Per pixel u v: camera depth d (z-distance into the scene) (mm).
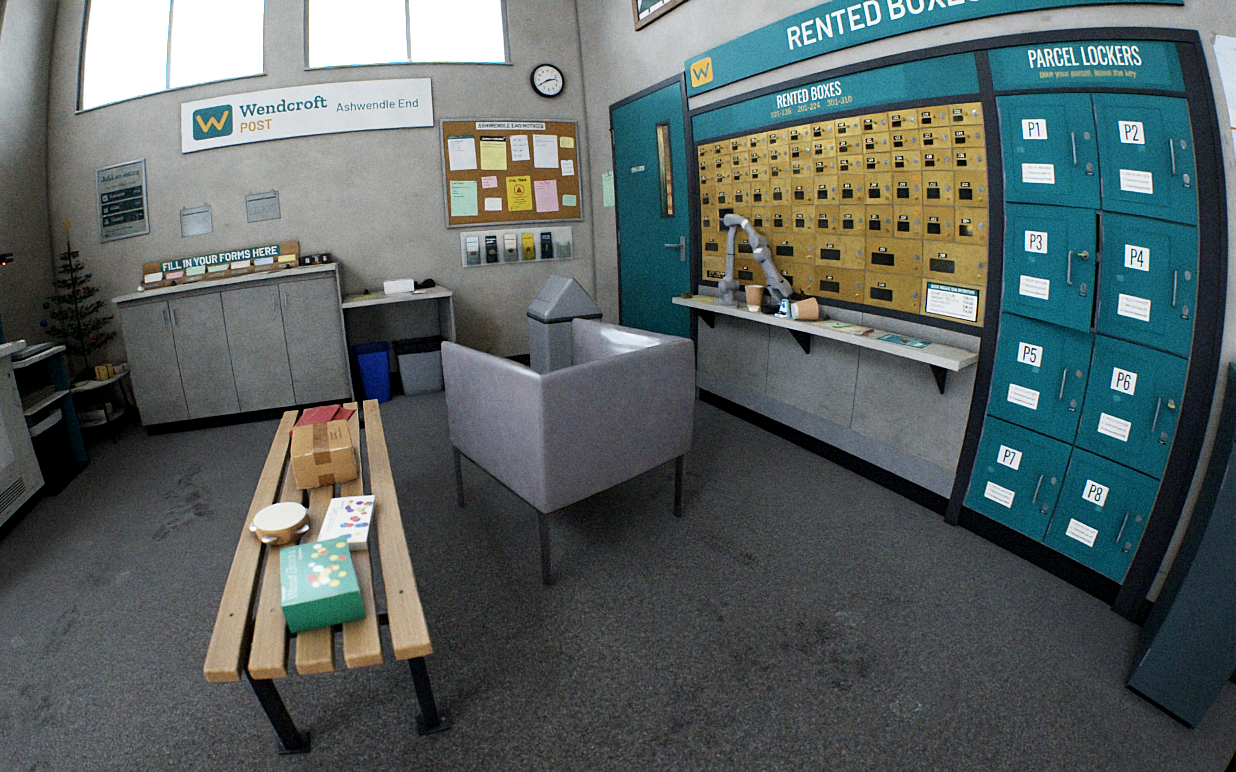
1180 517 418
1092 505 796
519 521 1960
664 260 3282
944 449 1465
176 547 1757
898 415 1690
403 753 938
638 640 1266
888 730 748
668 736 930
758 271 2449
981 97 1067
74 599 1323
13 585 1298
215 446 2855
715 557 1588
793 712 905
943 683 799
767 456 2275
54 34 2477
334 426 1557
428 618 1426
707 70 2468
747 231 2305
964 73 1102
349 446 1394
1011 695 640
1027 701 589
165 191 3158
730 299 2522
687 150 2828
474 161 3817
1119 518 674
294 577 862
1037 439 1047
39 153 2616
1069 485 901
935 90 1249
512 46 3702
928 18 1146
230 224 3378
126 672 1056
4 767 551
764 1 1933
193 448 2825
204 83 3047
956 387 1404
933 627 997
